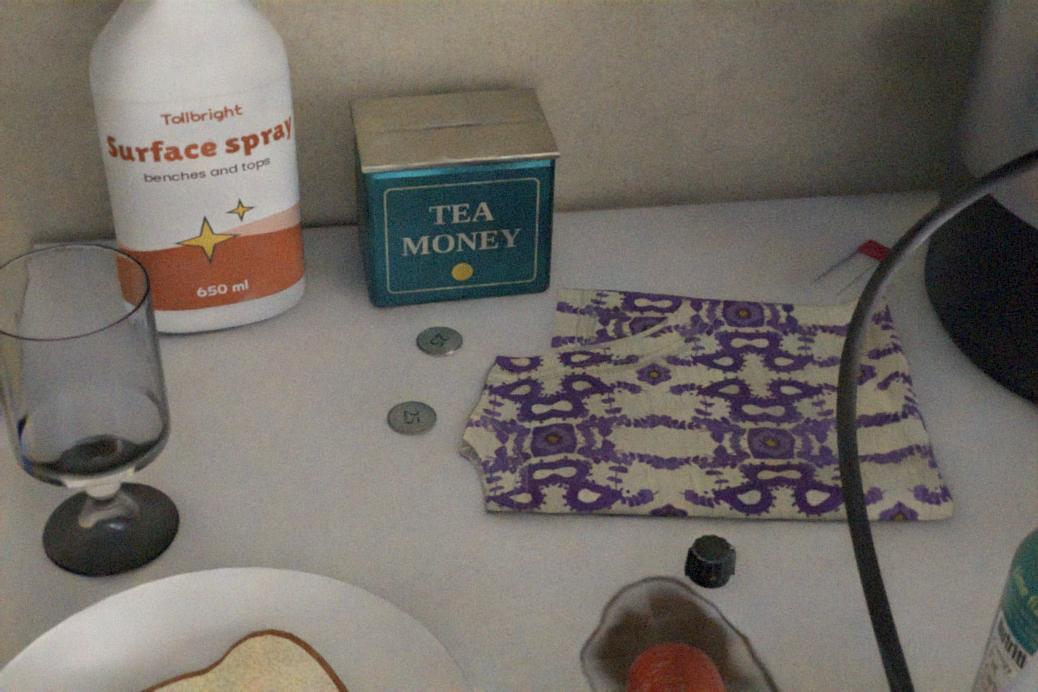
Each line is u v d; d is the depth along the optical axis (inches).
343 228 34.25
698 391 29.29
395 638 23.70
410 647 23.54
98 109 27.96
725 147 35.10
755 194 36.04
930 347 31.16
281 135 29.06
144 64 27.21
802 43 33.72
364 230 31.29
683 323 31.05
